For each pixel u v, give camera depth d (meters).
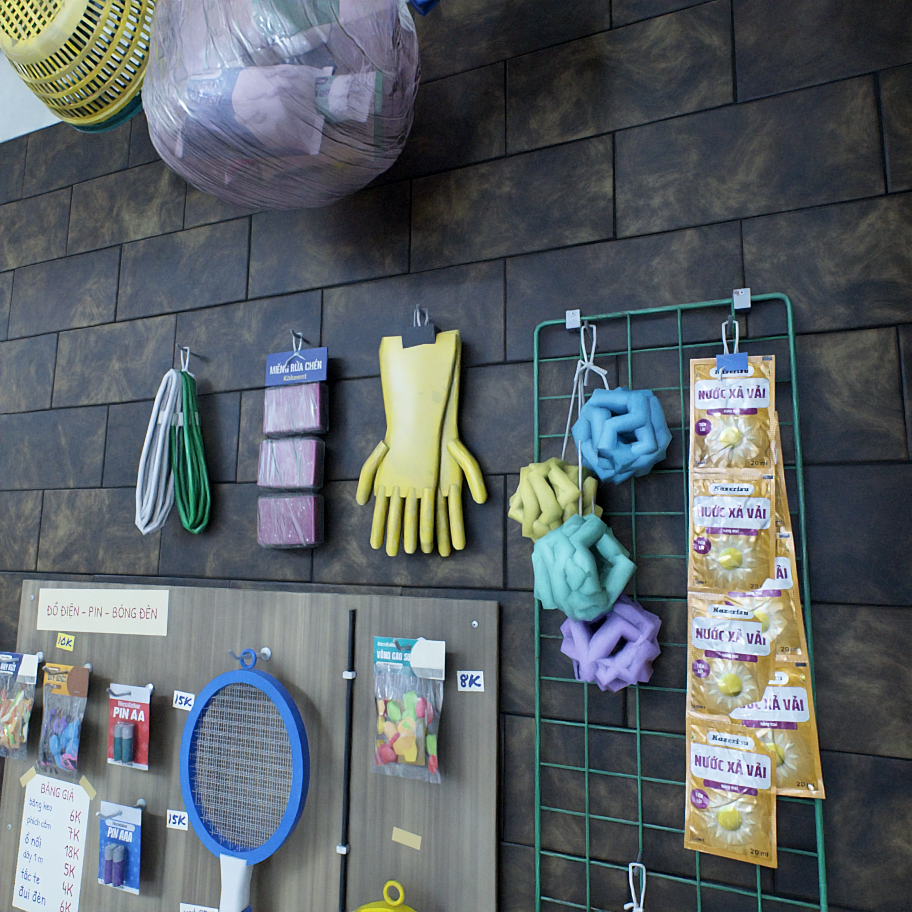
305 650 0.880
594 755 0.741
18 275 1.259
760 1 0.772
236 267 1.044
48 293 1.218
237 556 0.972
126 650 1.004
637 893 0.706
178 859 0.918
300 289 0.989
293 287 0.994
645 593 0.741
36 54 0.843
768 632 0.649
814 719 0.626
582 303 0.812
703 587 0.679
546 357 0.822
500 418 0.836
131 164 1.172
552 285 0.830
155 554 1.036
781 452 0.672
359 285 0.946
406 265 0.920
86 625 1.043
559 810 0.734
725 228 0.755
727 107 0.772
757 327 0.728
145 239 1.137
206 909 0.889
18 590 1.149
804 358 0.706
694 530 0.689
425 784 0.791
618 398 0.668
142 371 1.097
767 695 0.642
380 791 0.812
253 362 1.006
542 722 0.768
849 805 0.642
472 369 0.860
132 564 1.053
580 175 0.835
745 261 0.742
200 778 0.874
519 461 0.819
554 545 0.623
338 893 0.817
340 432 0.928
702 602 0.678
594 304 0.805
